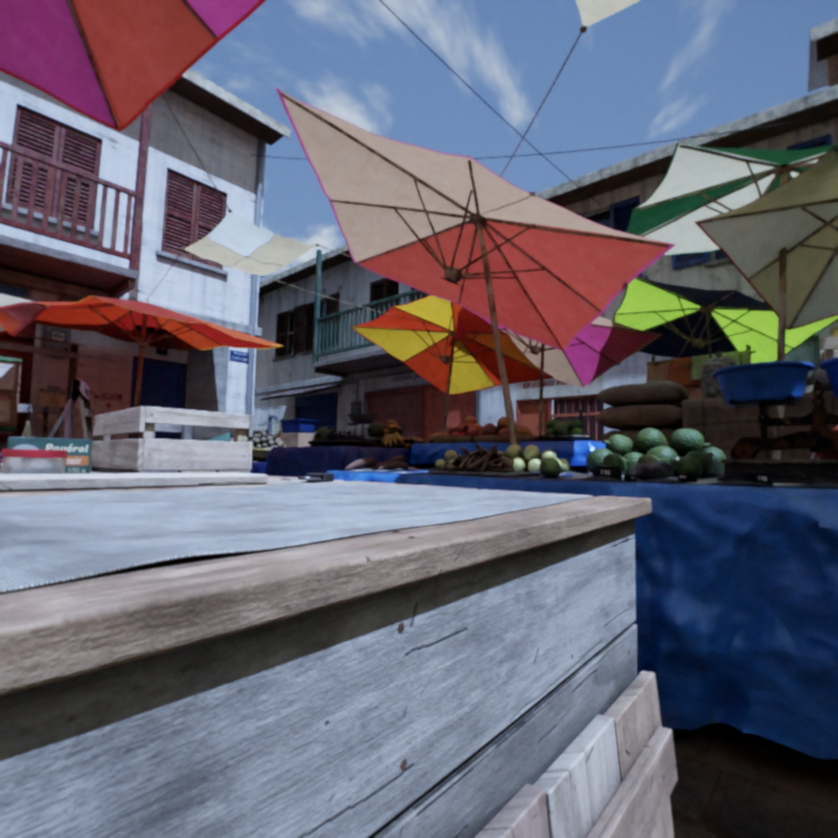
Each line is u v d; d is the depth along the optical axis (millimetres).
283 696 215
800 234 2928
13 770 141
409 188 2895
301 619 224
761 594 1274
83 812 154
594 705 492
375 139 2313
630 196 6899
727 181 3095
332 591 222
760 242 2937
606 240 2382
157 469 1089
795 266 3092
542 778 390
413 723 281
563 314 3396
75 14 1649
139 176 5498
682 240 3839
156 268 6367
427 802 287
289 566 216
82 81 1848
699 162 2571
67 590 168
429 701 293
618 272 2512
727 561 1302
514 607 375
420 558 270
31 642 136
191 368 6693
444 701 304
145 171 5550
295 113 2347
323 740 231
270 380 12868
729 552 1301
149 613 161
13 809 140
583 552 484
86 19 1661
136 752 168
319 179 2895
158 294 6379
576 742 442
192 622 172
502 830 324
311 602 213
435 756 295
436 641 300
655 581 1427
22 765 142
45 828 146
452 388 7324
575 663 461
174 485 727
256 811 202
